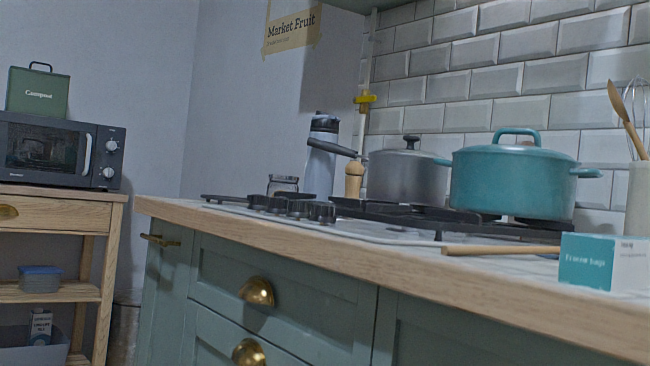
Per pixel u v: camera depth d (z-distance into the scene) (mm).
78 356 2608
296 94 2131
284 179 1574
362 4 1718
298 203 978
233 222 1016
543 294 514
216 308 1133
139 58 2842
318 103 2007
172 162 2950
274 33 2307
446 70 1517
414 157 1263
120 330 2551
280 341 934
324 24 2022
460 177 1077
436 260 630
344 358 798
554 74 1255
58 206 2265
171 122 2938
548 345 552
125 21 2800
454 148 1466
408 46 1644
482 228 888
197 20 2984
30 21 2592
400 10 1685
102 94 2761
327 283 846
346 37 1908
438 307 668
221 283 1144
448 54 1516
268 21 2357
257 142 2341
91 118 2740
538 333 517
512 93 1340
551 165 1012
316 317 874
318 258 797
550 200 1014
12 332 2540
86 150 2299
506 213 1015
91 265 2771
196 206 1233
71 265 2725
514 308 537
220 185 2586
